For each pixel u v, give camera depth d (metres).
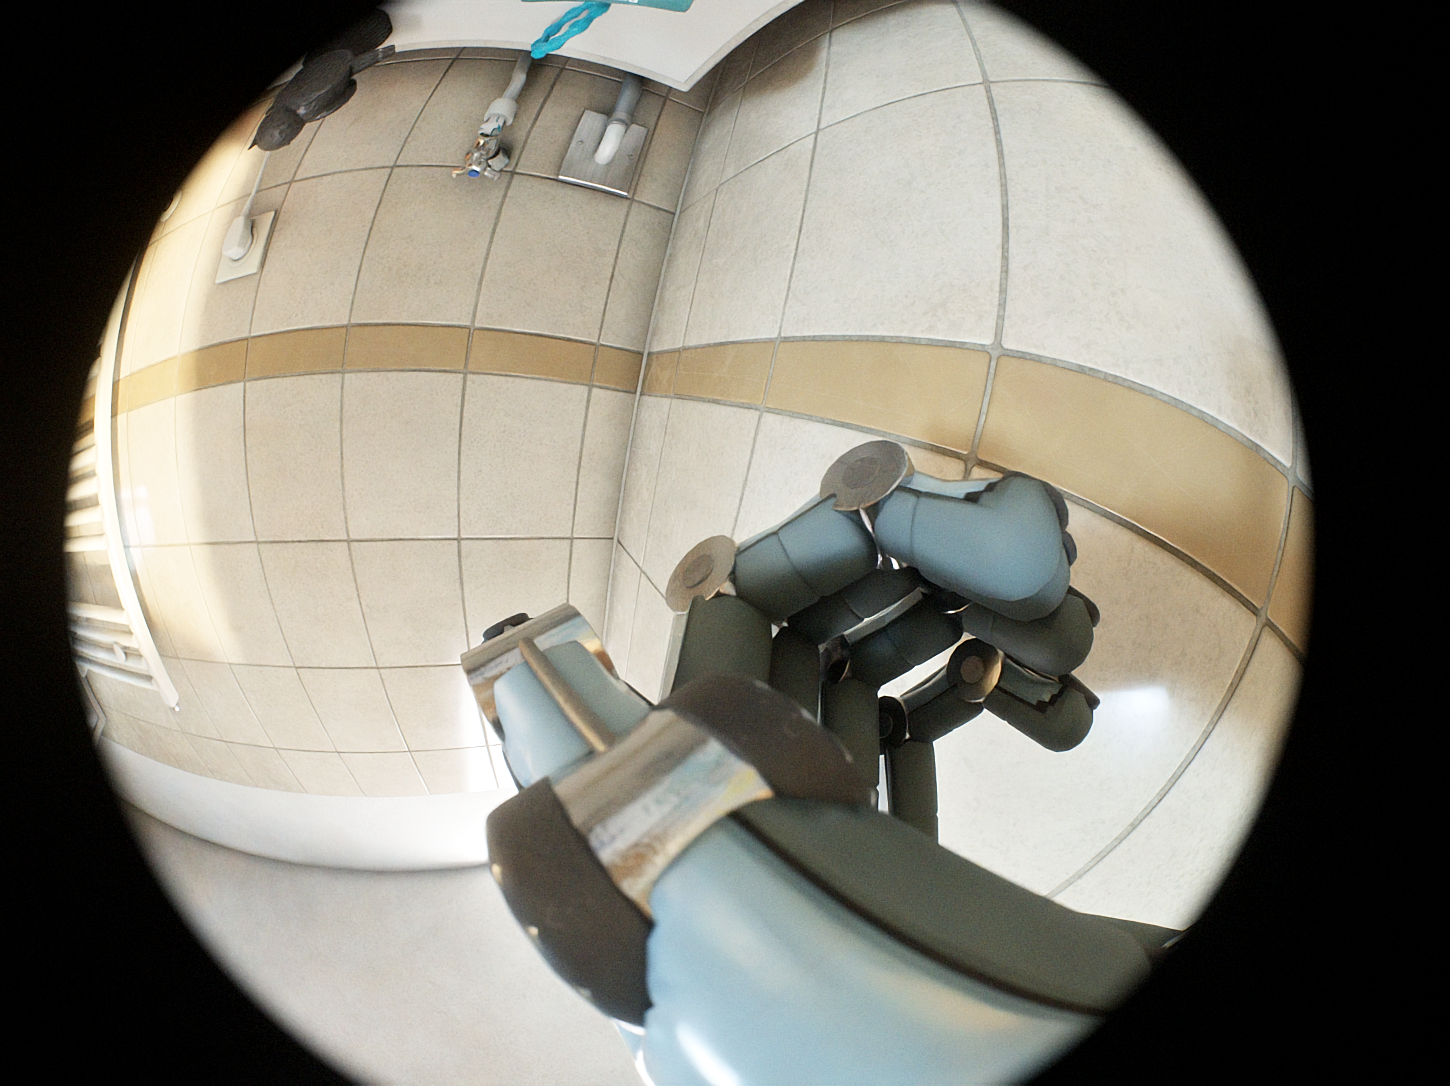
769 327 0.234
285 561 0.287
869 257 0.154
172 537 0.152
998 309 0.103
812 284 0.194
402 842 0.546
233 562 0.236
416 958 0.365
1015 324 0.097
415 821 0.543
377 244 0.213
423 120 0.145
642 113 0.254
